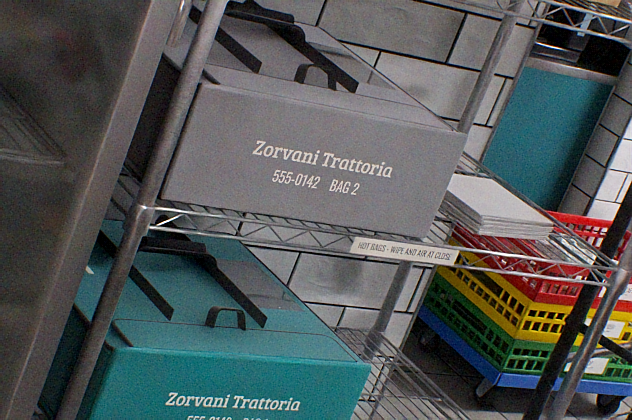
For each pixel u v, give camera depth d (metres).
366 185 2.446
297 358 2.555
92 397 2.400
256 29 2.666
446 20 3.083
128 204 2.927
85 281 2.554
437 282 4.944
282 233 3.126
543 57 5.008
